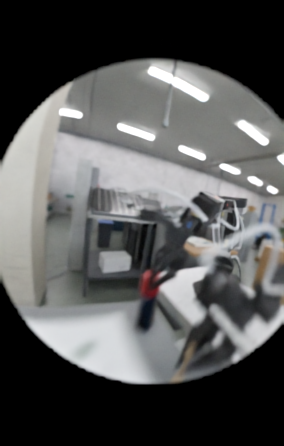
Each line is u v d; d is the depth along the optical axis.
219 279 0.144
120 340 0.139
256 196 12.941
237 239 0.134
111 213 1.432
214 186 10.368
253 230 0.136
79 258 1.970
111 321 0.164
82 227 1.918
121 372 0.103
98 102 3.980
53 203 6.382
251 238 3.530
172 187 8.904
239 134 4.546
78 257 1.962
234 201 0.453
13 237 0.882
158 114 4.337
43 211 1.206
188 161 8.597
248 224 3.406
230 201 0.413
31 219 0.929
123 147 7.259
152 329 0.333
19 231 0.895
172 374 0.221
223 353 0.159
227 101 3.142
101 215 1.413
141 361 0.245
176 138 5.862
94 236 3.839
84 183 1.831
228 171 9.027
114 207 1.531
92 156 6.730
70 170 6.439
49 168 1.215
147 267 2.318
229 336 0.174
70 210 6.293
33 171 0.874
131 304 0.414
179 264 0.242
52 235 3.283
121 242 3.705
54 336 0.123
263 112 3.079
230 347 0.161
